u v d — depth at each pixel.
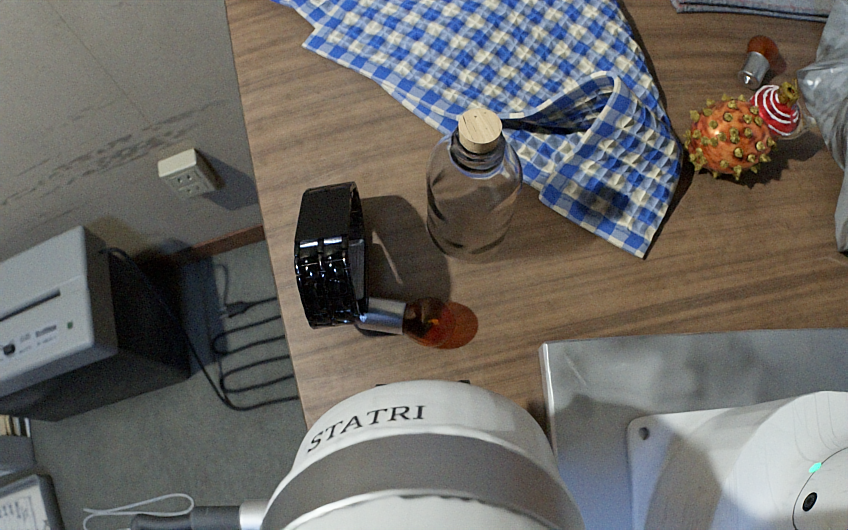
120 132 0.611
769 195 0.283
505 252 0.291
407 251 0.295
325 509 0.106
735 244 0.283
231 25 0.311
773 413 0.192
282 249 0.299
